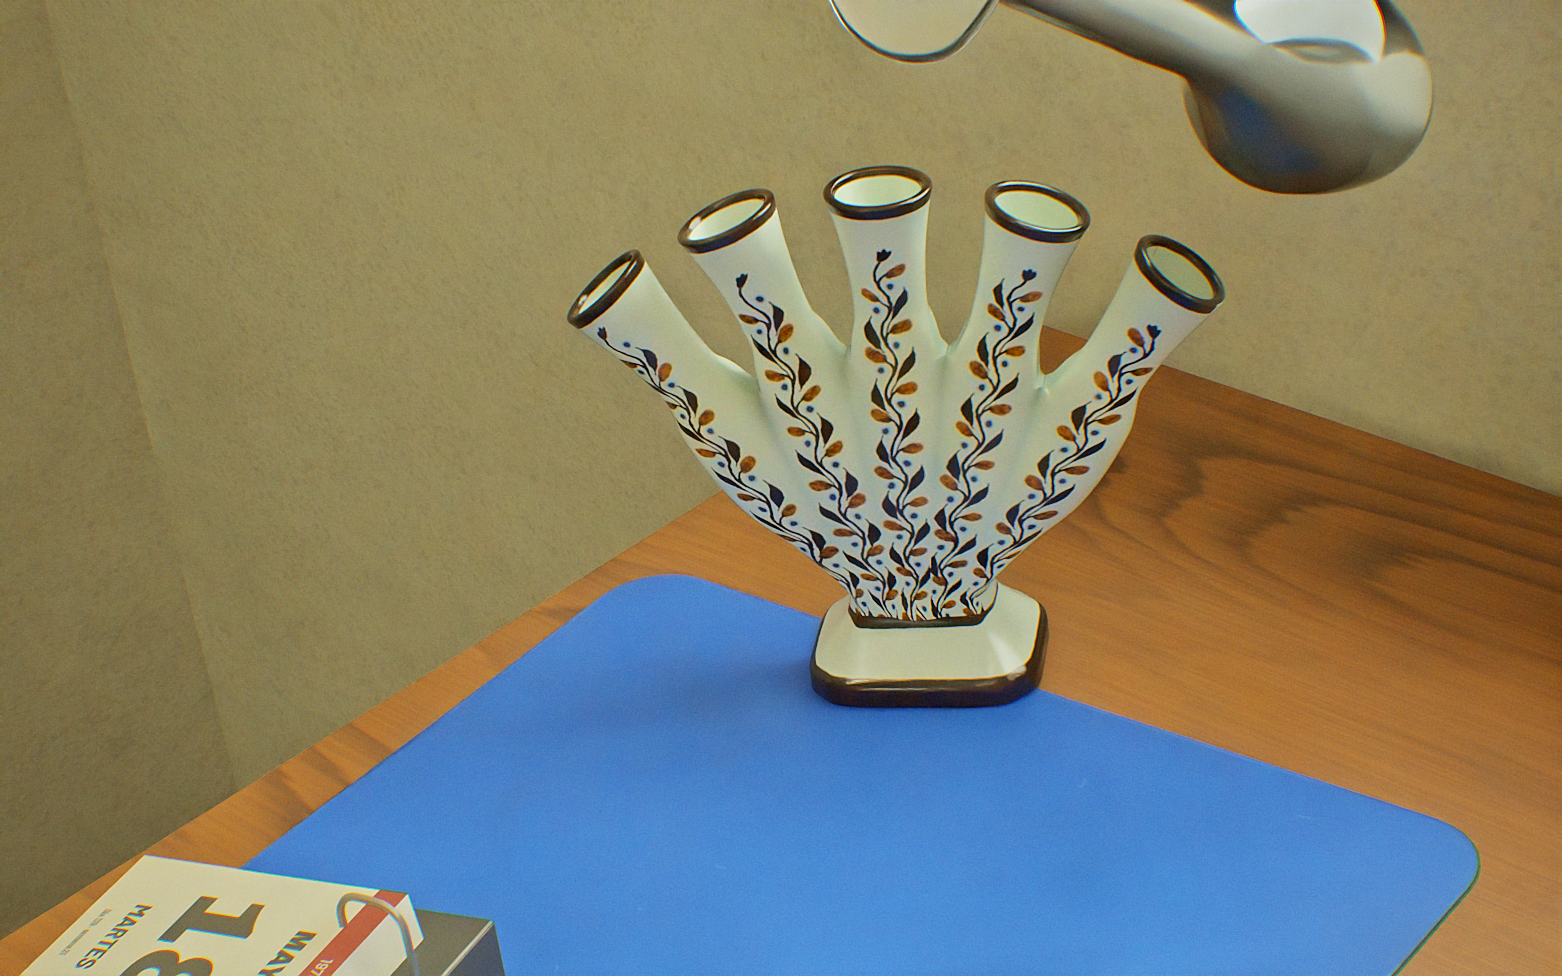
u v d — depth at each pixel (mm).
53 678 1848
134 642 1884
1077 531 1116
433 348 1590
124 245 1769
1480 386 1119
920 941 934
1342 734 996
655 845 989
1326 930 915
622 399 1494
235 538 1829
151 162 1707
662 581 1118
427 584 1697
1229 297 1188
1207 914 928
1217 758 992
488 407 1579
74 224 1768
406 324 1598
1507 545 1075
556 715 1056
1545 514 1089
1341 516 1103
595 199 1440
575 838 997
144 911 946
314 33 1541
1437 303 1116
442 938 928
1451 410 1134
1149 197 1194
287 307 1673
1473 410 1127
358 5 1504
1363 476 1123
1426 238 1107
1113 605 1074
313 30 1540
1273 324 1178
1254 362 1193
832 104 1297
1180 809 972
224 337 1734
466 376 1580
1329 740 995
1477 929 909
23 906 1879
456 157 1502
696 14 1332
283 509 1773
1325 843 949
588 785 1020
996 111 1231
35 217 1748
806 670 1061
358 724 1067
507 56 1438
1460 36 1057
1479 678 1013
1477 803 958
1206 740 1003
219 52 1609
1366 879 933
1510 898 919
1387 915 917
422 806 1021
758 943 942
